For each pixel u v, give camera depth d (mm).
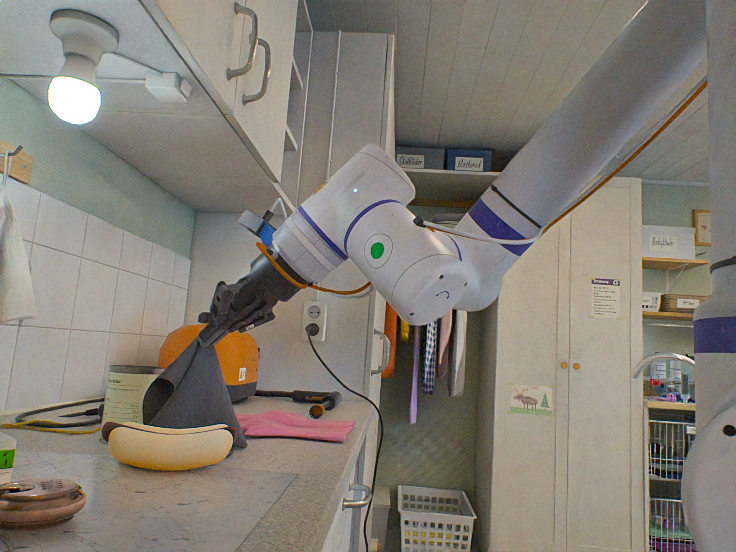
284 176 1687
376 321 1796
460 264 620
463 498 3131
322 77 1754
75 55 703
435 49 2189
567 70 2276
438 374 3033
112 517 436
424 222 650
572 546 2655
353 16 2010
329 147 1705
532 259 2890
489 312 3110
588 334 2814
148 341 1427
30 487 422
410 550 2729
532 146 694
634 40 628
